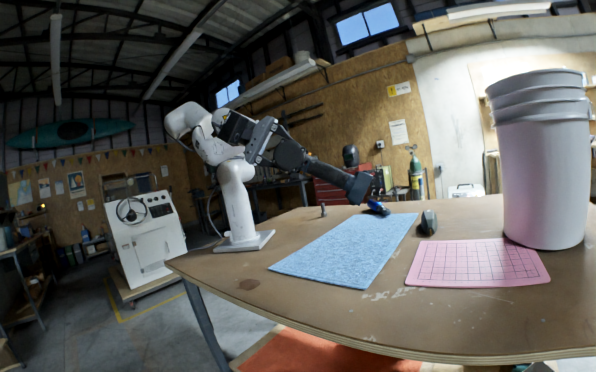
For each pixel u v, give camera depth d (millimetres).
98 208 4147
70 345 1009
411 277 401
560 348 93
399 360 726
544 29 1063
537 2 743
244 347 1249
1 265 1050
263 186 3405
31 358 638
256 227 1121
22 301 1150
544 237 278
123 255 1867
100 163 4241
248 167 891
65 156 3516
